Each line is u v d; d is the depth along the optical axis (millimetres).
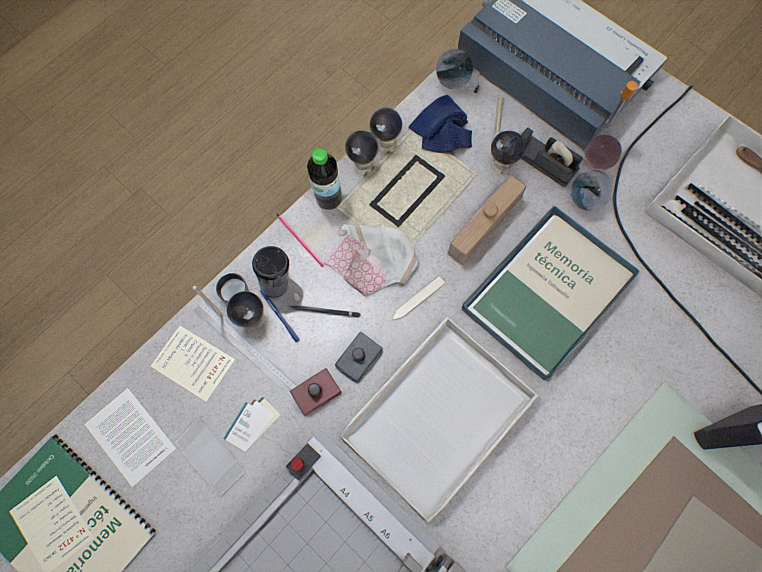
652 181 1399
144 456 1227
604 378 1260
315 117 2514
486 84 1489
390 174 1415
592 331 1291
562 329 1282
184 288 2290
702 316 1297
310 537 1119
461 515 1182
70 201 2413
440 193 1397
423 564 1085
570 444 1220
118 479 1215
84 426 1248
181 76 2589
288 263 1232
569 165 1393
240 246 2339
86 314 2265
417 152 1432
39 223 2385
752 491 1186
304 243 1359
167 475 1215
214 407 1256
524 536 1168
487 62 1441
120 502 1192
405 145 1438
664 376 1259
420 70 2577
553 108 1392
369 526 1106
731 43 2588
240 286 1324
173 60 2615
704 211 1365
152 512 1194
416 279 1335
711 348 1275
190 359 1287
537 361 1262
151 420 1249
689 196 1382
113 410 1257
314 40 2635
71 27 2678
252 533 1108
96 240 2358
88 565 1159
